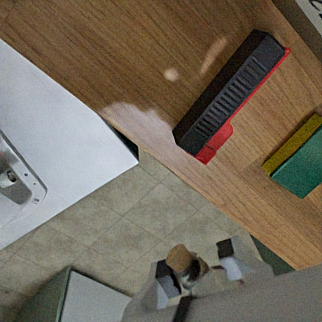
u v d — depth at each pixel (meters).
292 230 0.372
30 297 1.784
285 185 0.298
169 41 0.234
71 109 0.427
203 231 1.639
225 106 0.236
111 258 1.674
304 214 0.358
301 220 0.364
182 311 0.117
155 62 0.242
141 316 0.129
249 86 0.229
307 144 0.274
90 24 0.221
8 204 0.423
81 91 0.248
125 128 0.271
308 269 0.111
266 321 0.099
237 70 0.221
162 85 0.253
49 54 0.230
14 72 0.391
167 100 0.260
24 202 0.454
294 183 0.298
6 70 0.388
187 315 0.117
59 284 1.587
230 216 0.347
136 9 0.219
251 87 0.230
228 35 0.236
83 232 1.543
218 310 0.112
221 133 0.248
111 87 0.249
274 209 0.348
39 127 0.436
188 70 0.248
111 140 0.460
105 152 0.471
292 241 0.383
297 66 0.257
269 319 0.100
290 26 0.238
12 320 1.773
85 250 1.617
